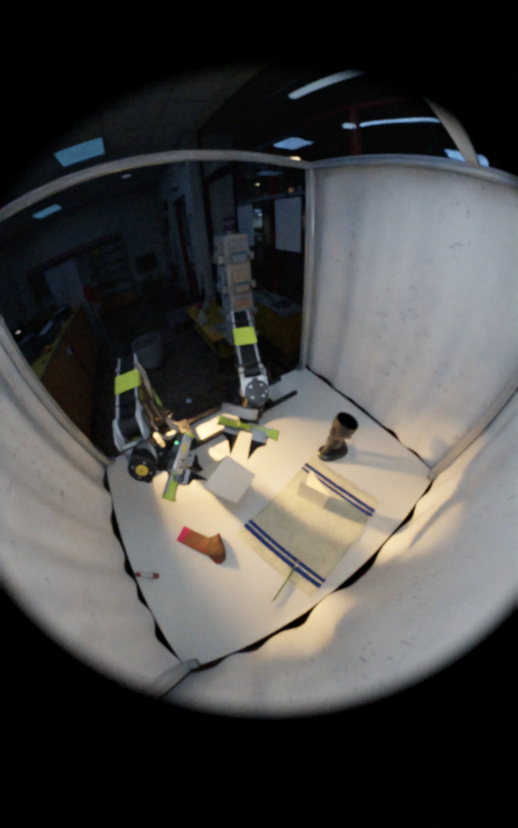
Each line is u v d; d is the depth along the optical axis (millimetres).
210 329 2295
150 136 1179
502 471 238
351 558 553
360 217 582
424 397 705
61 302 2477
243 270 1362
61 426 587
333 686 92
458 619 78
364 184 485
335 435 737
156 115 794
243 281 1406
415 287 569
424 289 543
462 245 363
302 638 304
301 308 2195
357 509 680
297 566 551
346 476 786
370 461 824
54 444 506
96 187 2117
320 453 854
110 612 266
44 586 162
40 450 409
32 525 244
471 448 522
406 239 504
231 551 596
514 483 175
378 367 861
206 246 2569
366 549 568
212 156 395
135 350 2310
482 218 271
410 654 76
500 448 313
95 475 719
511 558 91
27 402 430
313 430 961
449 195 305
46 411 519
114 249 3844
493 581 89
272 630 391
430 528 368
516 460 208
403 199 426
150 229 4155
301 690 100
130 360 567
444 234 391
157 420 741
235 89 634
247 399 557
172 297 4034
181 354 2791
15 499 229
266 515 690
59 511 369
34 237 2362
